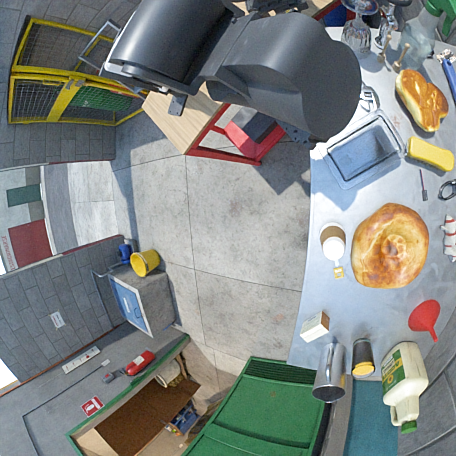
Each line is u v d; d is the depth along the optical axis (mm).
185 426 2909
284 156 1233
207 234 1714
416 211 296
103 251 2174
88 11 462
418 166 271
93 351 1727
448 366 163
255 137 1053
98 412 933
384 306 373
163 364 1831
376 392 996
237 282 1680
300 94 64
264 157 1304
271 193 1346
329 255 336
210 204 1623
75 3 330
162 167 1801
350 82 68
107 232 2740
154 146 1796
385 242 340
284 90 71
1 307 857
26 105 912
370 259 343
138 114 1823
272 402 1165
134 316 1998
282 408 1070
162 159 1778
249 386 1418
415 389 184
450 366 154
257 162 1226
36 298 1290
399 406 187
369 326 402
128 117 1855
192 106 552
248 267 1586
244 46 64
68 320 1633
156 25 59
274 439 775
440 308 266
